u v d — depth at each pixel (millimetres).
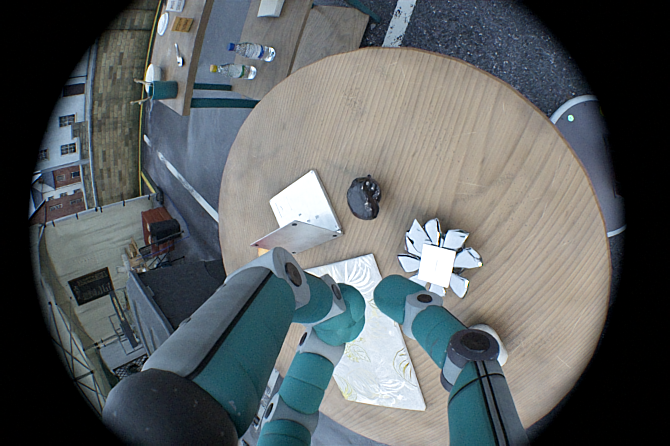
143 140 3791
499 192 219
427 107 240
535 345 219
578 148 618
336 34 1184
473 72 201
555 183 182
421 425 347
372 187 272
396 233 301
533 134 184
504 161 209
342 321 85
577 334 185
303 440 63
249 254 500
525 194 203
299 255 411
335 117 309
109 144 3466
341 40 1179
